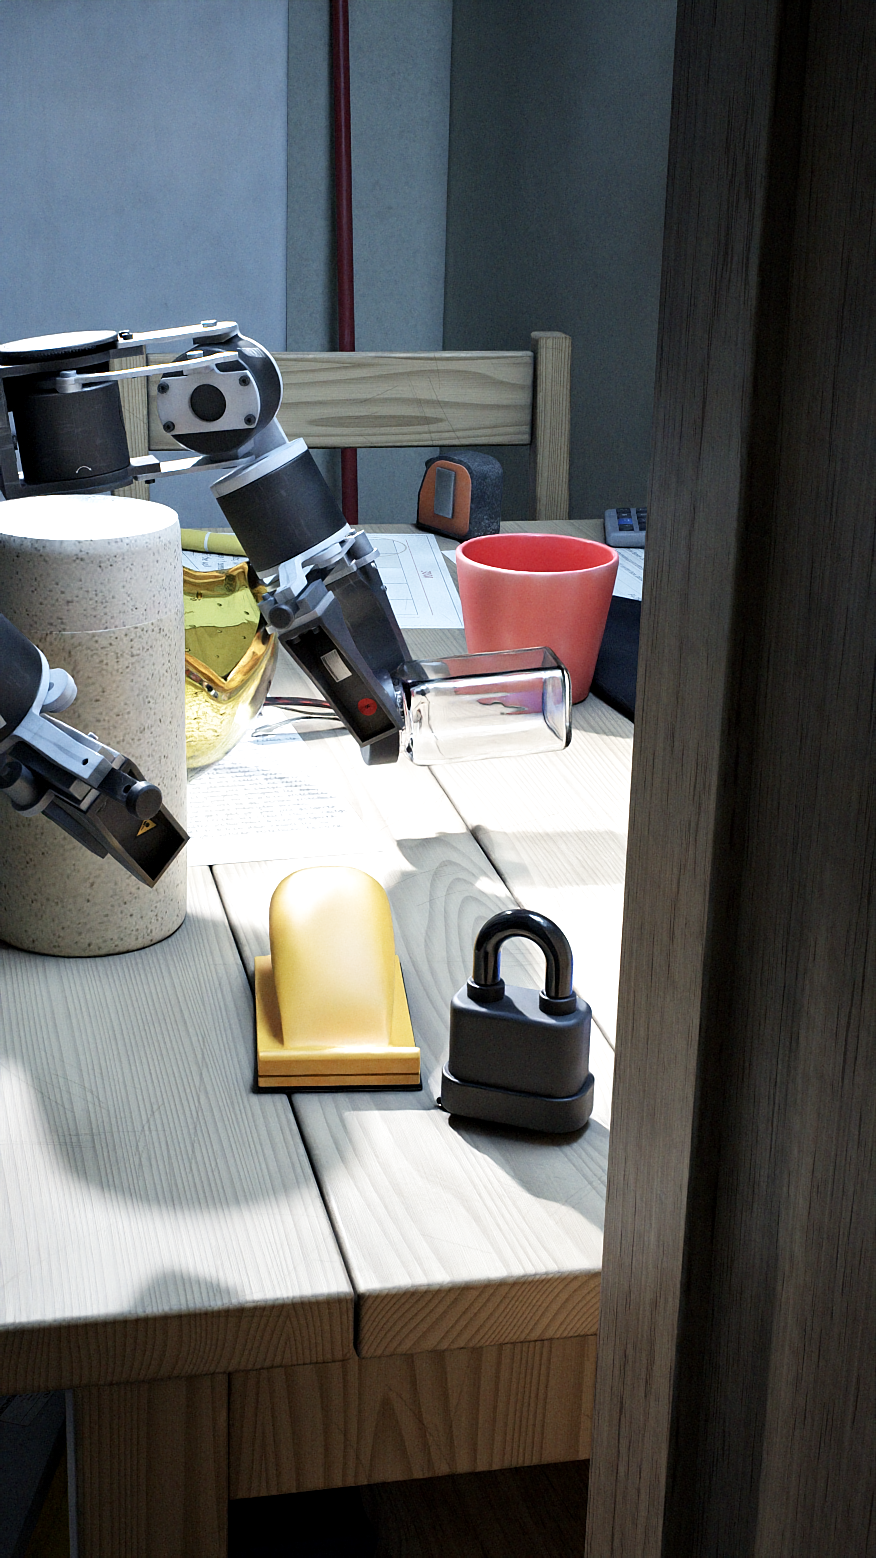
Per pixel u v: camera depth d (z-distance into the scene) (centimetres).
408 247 337.2
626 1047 64.3
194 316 271.9
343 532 120.4
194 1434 88.3
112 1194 87.9
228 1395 89.3
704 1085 58.4
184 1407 87.8
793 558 52.3
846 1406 51.5
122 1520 88.9
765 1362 56.6
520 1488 119.9
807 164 50.4
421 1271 83.3
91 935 108.4
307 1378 89.8
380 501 349.1
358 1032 98.1
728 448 53.9
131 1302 80.8
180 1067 98.3
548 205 282.3
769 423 52.8
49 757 80.9
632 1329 65.0
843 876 50.2
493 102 306.6
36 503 109.4
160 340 116.9
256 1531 176.1
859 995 49.7
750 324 52.1
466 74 320.7
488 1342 83.9
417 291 339.7
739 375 52.9
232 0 261.0
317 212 332.6
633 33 245.9
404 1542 116.2
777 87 50.2
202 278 270.6
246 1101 95.5
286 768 135.6
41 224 264.5
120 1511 88.7
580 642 146.6
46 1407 121.2
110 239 266.8
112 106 261.9
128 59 260.6
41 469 116.5
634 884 62.8
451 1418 91.9
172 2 259.6
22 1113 93.9
